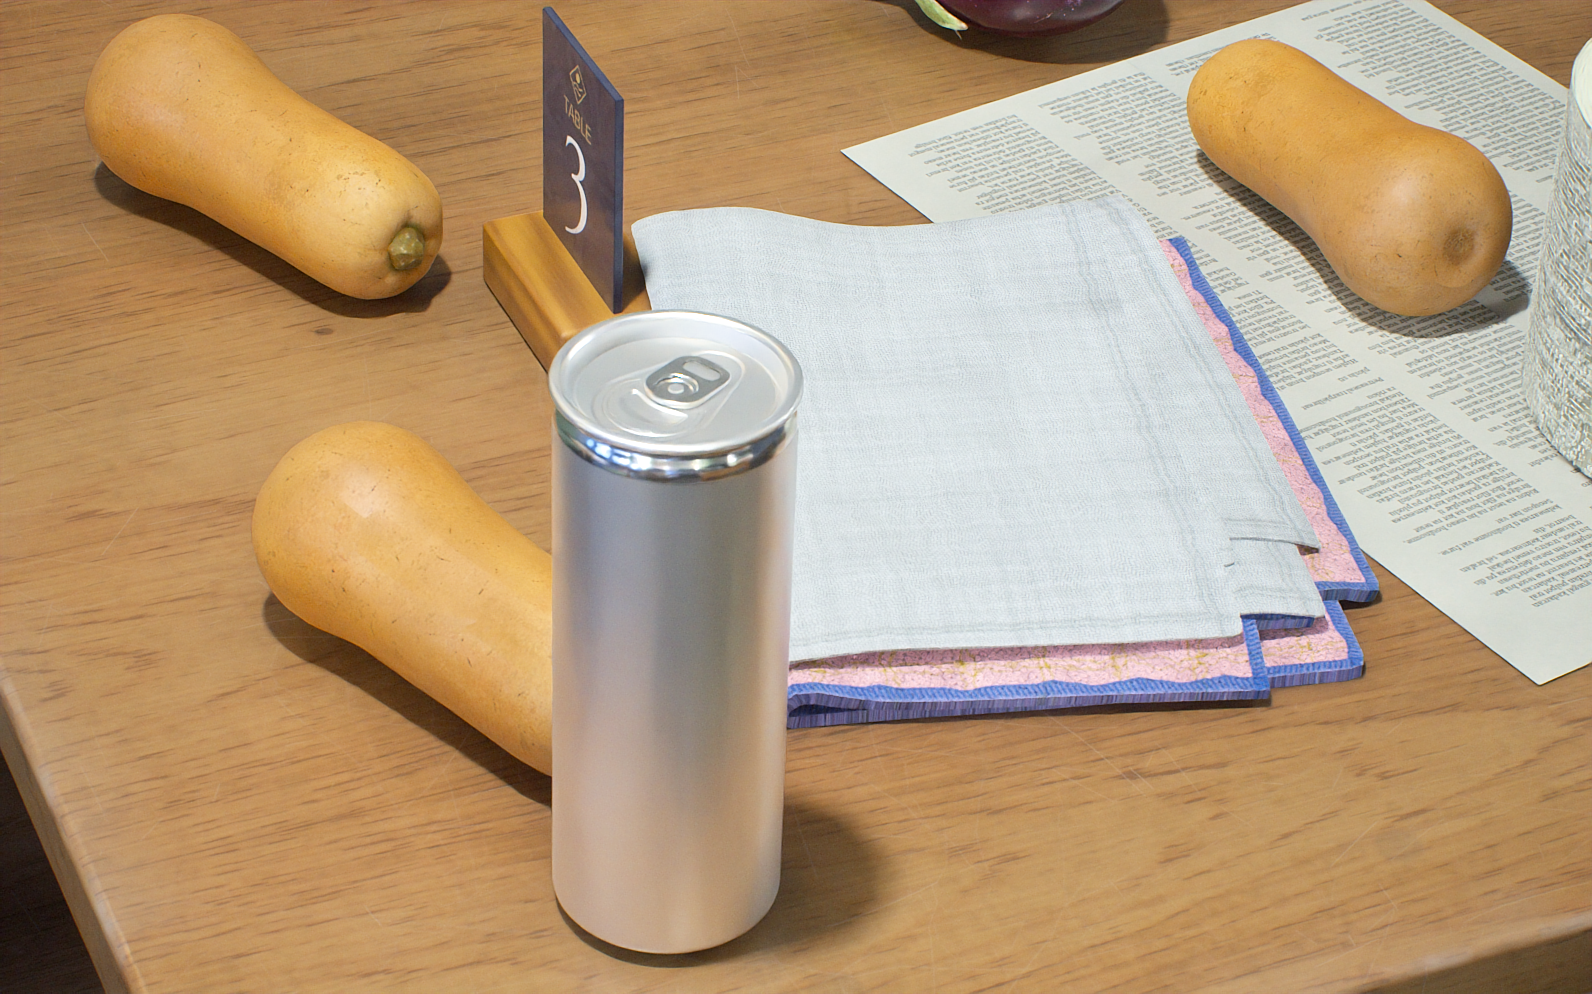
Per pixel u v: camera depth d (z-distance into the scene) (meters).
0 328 1.224
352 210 1.212
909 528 1.121
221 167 1.237
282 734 1.069
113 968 1.005
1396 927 1.022
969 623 1.091
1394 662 1.112
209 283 1.249
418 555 1.058
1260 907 1.026
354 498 1.068
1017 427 1.164
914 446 1.154
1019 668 1.087
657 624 0.938
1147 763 1.072
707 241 1.221
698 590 0.933
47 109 1.332
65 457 1.170
